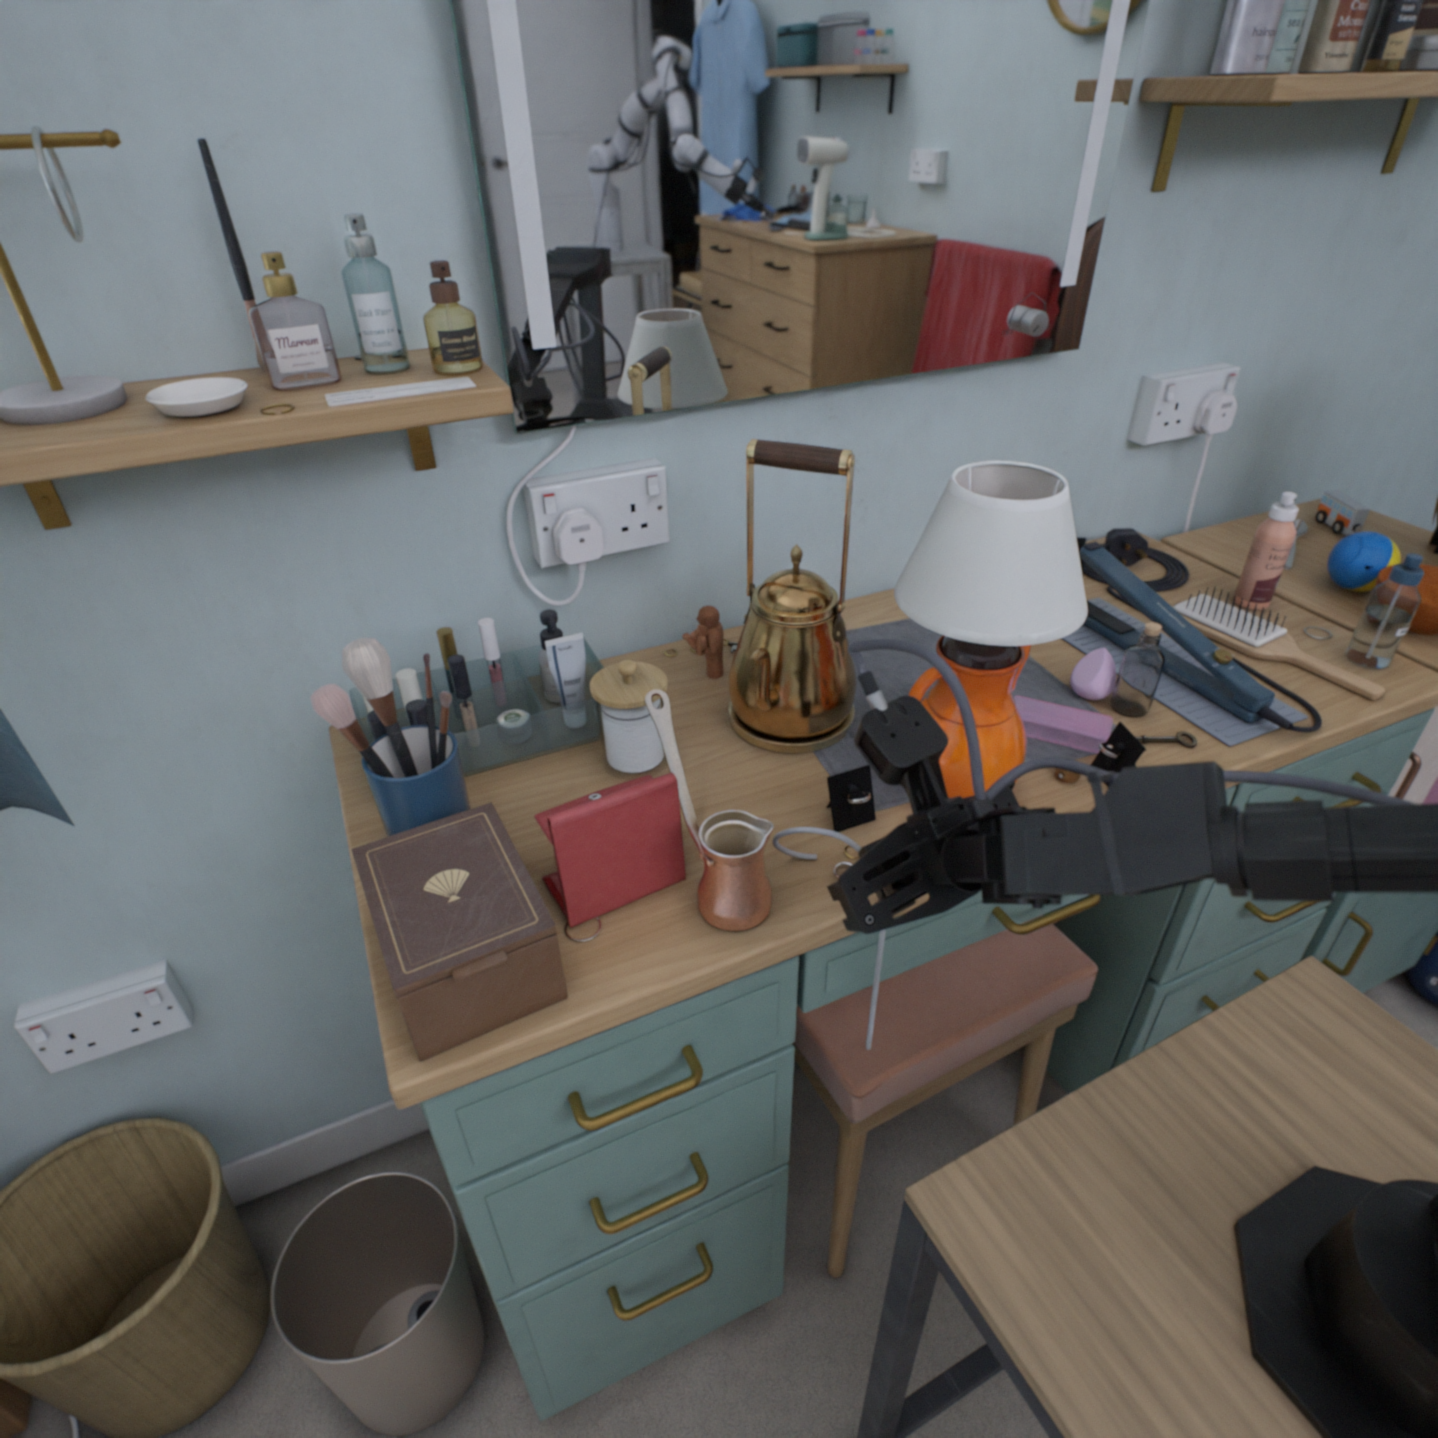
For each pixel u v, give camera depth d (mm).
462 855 674
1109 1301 602
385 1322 1162
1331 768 962
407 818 742
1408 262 1306
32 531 764
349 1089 1275
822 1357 1125
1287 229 1176
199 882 1004
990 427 1140
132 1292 1193
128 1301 1184
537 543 931
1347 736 933
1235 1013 786
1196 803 451
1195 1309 598
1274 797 941
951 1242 635
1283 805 450
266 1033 1158
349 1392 966
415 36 700
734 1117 816
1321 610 1121
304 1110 1259
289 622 895
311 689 941
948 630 693
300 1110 1256
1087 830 479
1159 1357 575
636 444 952
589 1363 956
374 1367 928
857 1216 1265
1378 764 1008
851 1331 1148
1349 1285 551
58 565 785
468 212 776
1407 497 1627
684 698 984
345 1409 1089
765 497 1053
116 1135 1095
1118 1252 627
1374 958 1376
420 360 776
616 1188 794
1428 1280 535
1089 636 1072
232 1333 1076
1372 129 1149
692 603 1088
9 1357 984
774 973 726
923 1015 1008
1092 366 1158
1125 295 1121
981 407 1117
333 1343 1086
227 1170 1244
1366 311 1322
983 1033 1001
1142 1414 551
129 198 678
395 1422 1033
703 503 1023
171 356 741
